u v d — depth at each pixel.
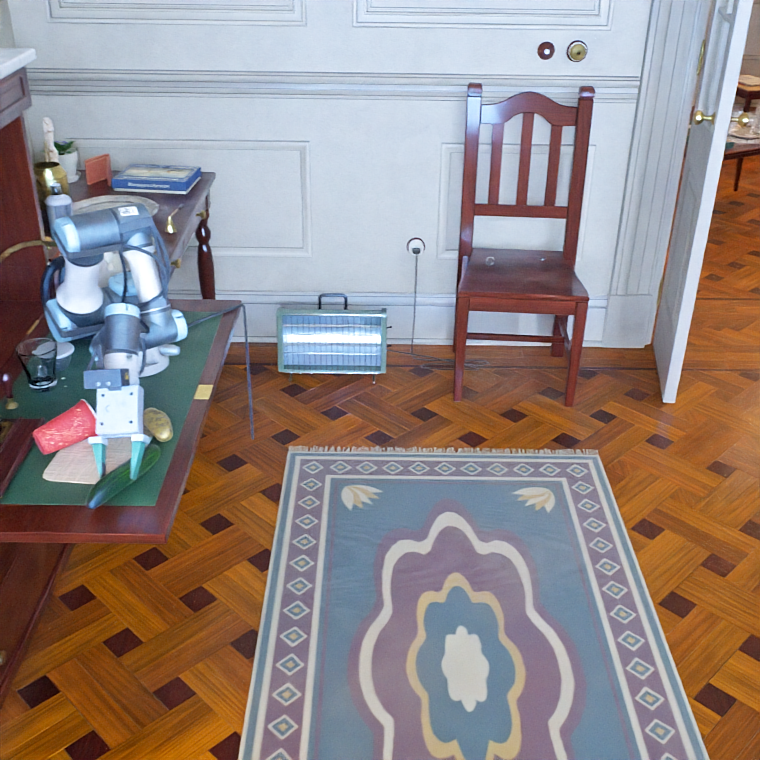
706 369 3.681
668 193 3.539
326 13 3.241
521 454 3.121
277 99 3.386
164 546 2.691
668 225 3.617
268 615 2.441
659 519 2.832
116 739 2.100
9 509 1.608
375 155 3.486
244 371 3.617
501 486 2.960
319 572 2.591
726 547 2.720
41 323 2.250
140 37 3.282
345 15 3.244
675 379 3.383
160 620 2.430
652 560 2.665
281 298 3.755
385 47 3.296
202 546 2.693
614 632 2.403
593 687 2.241
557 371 3.650
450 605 2.482
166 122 3.428
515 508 2.860
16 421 1.821
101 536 1.556
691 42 3.268
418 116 3.415
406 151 3.478
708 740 2.118
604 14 3.232
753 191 5.710
